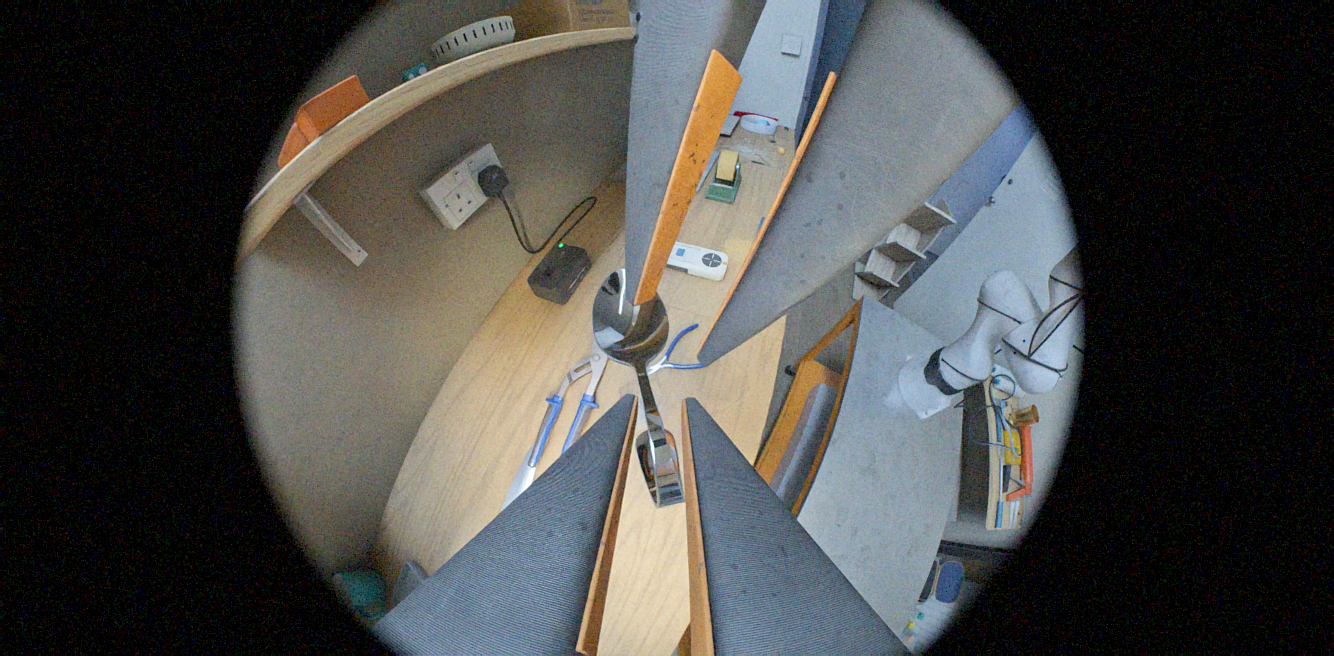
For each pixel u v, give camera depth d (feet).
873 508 1.202
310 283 0.516
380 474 0.916
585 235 1.991
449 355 1.402
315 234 0.489
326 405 0.627
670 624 0.697
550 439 1.203
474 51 0.519
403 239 0.920
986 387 1.657
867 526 1.144
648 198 0.217
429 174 0.921
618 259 1.817
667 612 0.734
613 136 2.303
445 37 0.416
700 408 0.276
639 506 1.021
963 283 2.331
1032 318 0.556
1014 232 1.356
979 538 1.132
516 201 1.570
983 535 1.101
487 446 1.178
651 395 0.289
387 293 0.911
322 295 0.580
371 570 0.607
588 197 2.300
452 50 0.469
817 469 1.454
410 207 0.896
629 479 1.091
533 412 1.280
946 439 1.314
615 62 1.770
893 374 1.697
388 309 0.935
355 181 0.584
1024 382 0.576
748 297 0.189
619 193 2.289
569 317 1.586
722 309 0.212
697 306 1.567
